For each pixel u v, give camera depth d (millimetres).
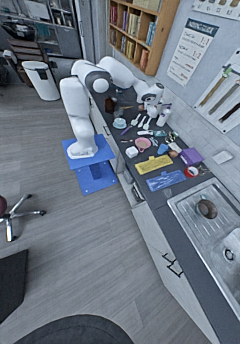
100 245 1192
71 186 1487
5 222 1152
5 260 793
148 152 988
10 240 1049
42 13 3068
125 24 1273
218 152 898
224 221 757
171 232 651
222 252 762
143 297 1036
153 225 818
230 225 746
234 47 653
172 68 1043
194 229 689
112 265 1120
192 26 803
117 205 1460
